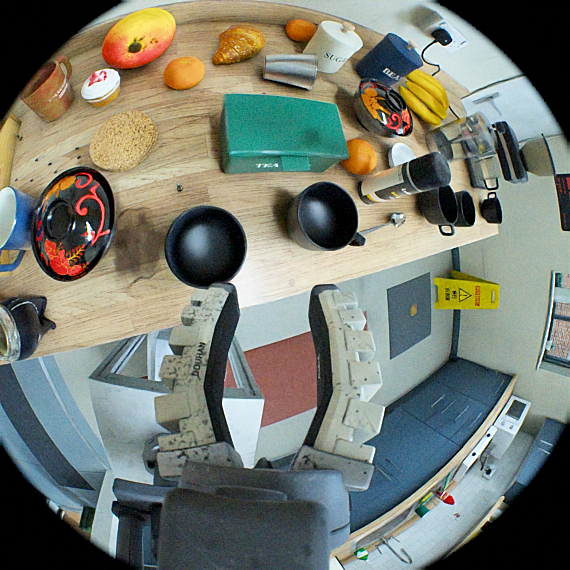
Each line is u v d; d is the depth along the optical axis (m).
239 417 0.453
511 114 0.476
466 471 0.814
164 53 0.221
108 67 0.189
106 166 0.218
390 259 0.392
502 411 1.041
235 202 0.298
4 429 0.554
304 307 1.343
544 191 0.718
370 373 0.069
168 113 0.249
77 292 0.235
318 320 0.092
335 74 0.325
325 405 0.063
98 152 0.209
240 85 0.276
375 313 1.526
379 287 1.516
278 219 0.319
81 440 0.914
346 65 0.331
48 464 0.740
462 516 0.578
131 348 0.582
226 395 0.454
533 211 0.877
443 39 0.204
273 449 1.384
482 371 1.484
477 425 0.983
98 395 0.347
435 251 0.440
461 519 0.557
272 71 0.254
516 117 0.478
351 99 0.341
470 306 1.458
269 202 0.313
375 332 1.545
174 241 0.250
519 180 0.340
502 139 0.321
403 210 0.396
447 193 0.379
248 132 0.223
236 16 0.229
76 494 0.816
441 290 1.679
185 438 0.051
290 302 1.312
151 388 0.399
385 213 0.381
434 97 0.346
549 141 0.487
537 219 0.858
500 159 0.359
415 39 0.279
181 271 0.253
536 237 0.906
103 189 0.186
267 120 0.228
